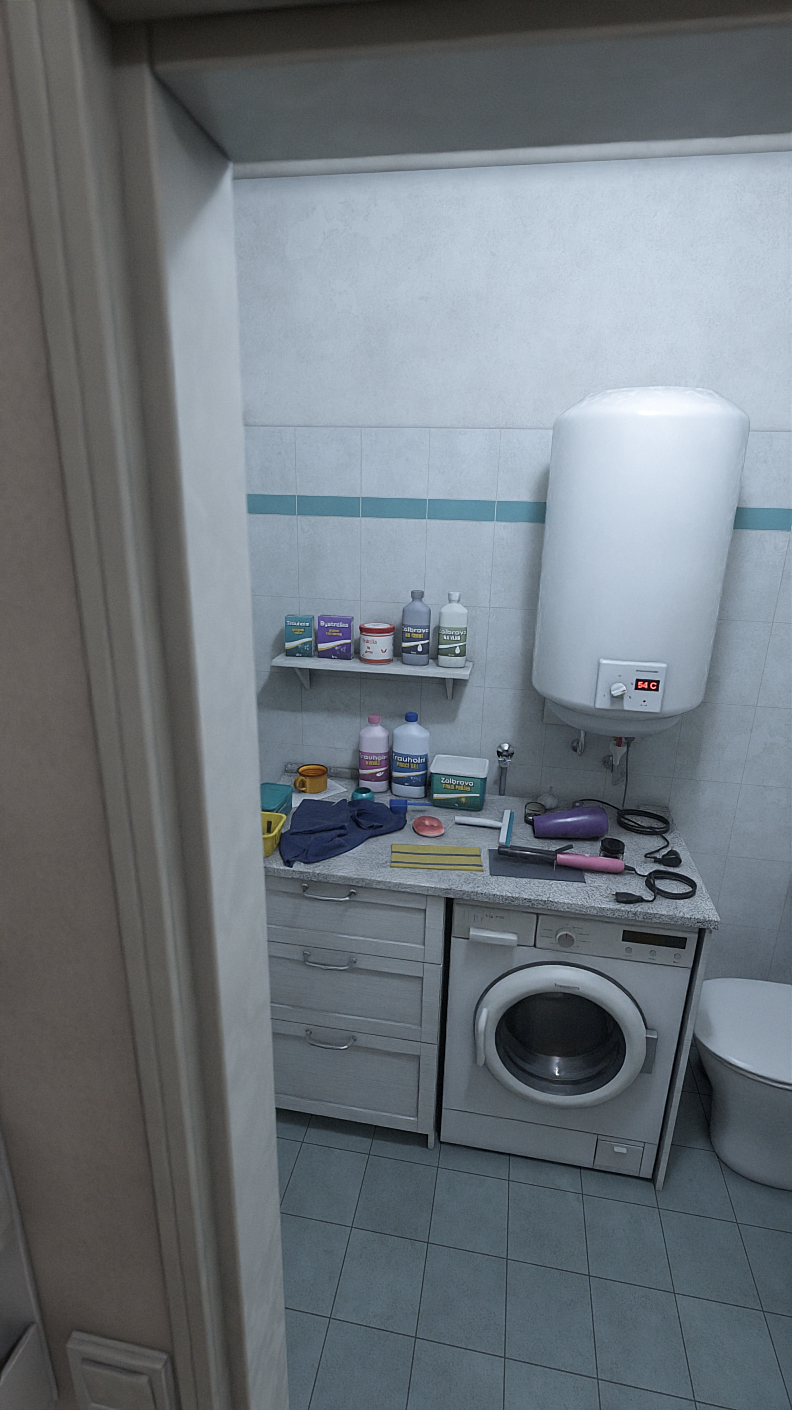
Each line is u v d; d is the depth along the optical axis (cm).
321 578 203.1
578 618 153.1
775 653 187.0
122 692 31.7
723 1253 165.6
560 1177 183.2
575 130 29.3
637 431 136.3
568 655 157.0
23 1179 46.1
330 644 199.6
